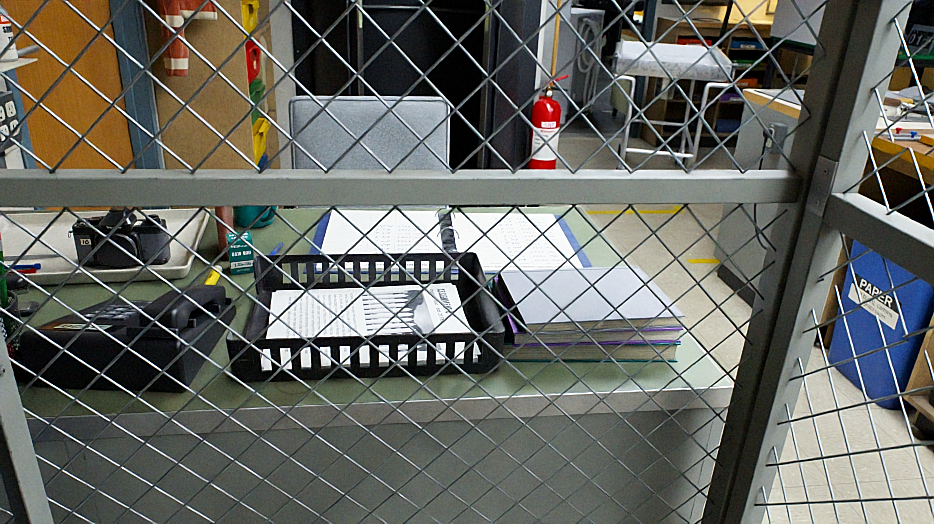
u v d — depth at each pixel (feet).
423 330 3.142
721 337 8.252
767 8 16.605
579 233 4.474
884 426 6.759
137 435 2.615
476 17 12.056
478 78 12.418
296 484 2.821
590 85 19.461
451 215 4.619
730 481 2.760
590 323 2.939
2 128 4.514
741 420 2.657
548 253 4.090
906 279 6.582
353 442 2.772
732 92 17.288
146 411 2.591
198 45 8.072
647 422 2.937
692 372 2.999
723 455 2.798
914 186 7.353
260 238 4.175
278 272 3.473
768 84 15.411
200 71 8.193
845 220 2.078
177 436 2.649
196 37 8.034
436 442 2.829
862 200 2.087
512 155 11.269
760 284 2.513
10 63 4.454
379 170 2.130
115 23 7.564
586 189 2.170
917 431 6.707
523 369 2.965
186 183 1.993
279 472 2.784
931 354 6.403
